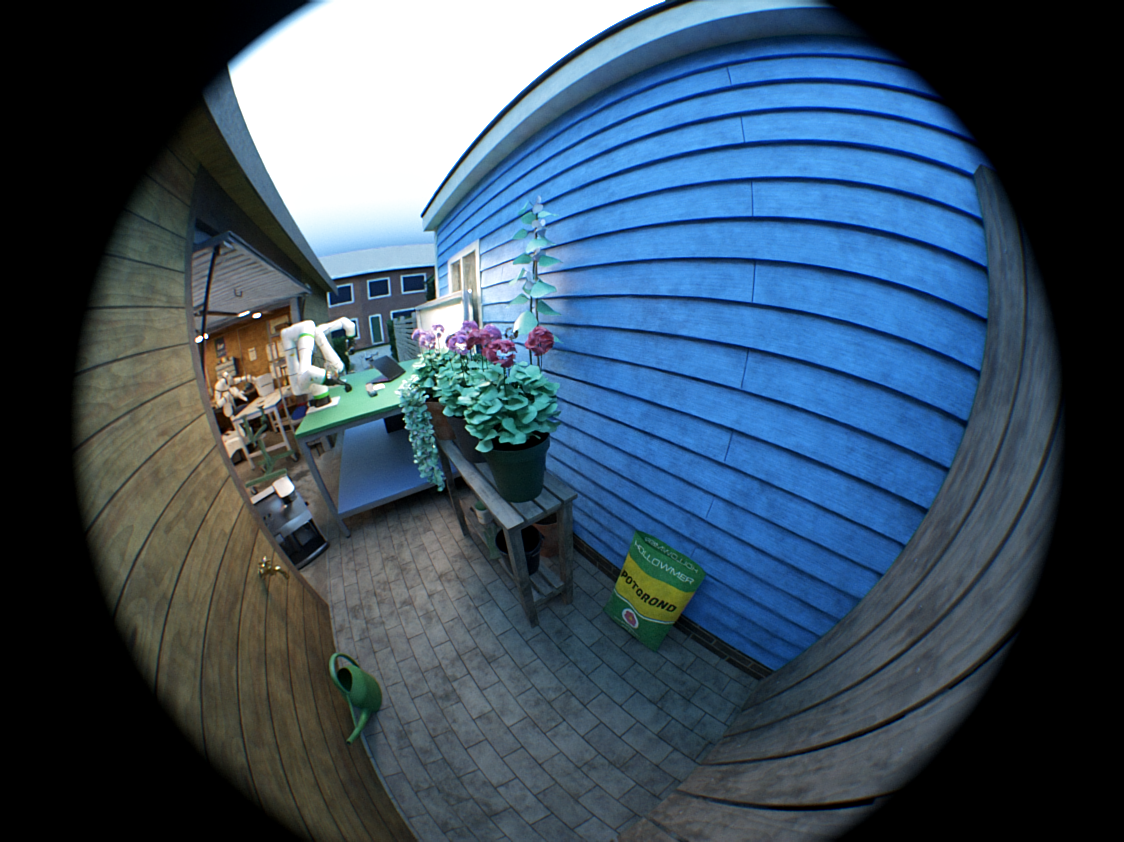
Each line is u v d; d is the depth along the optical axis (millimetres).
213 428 483
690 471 845
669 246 665
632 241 754
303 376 1236
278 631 458
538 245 877
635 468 1043
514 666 926
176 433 258
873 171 163
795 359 515
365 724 447
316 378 1284
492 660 944
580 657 978
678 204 589
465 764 457
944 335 182
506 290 1409
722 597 830
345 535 1508
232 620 260
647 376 887
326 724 324
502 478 844
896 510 338
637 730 627
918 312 227
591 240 879
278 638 433
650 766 463
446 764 437
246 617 332
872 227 240
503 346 619
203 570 236
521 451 783
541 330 738
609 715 706
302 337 1286
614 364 987
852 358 392
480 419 714
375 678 722
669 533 989
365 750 368
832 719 149
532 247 890
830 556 499
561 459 1427
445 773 396
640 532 1074
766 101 239
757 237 474
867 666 180
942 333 186
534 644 1040
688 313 703
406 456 2195
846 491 457
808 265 412
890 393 335
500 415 747
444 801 269
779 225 421
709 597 890
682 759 464
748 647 749
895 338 296
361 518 1737
